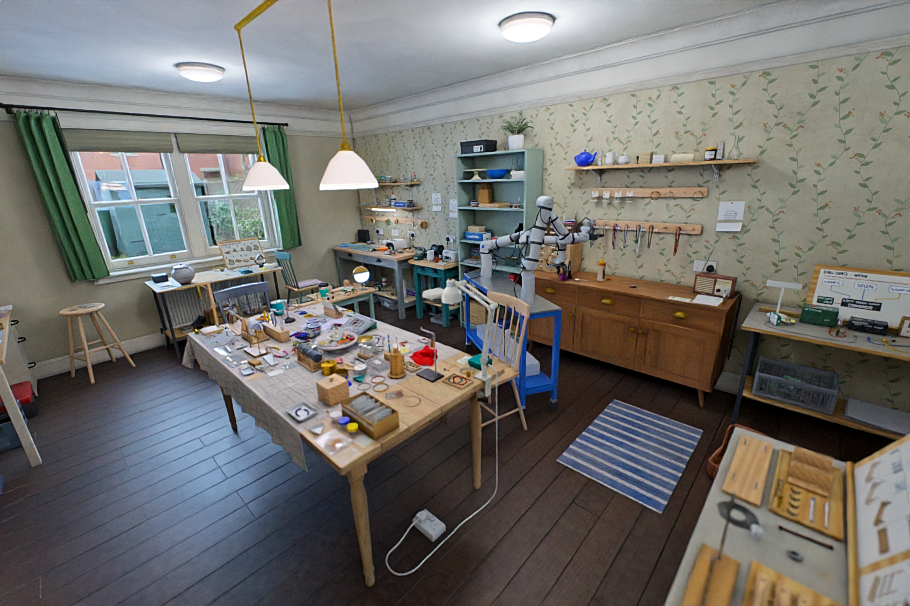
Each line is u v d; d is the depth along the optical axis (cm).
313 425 156.7
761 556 96.5
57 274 363.8
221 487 227.3
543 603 159.6
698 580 89.9
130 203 399.4
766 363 275.4
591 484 219.4
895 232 225.0
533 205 364.6
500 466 235.5
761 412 277.7
